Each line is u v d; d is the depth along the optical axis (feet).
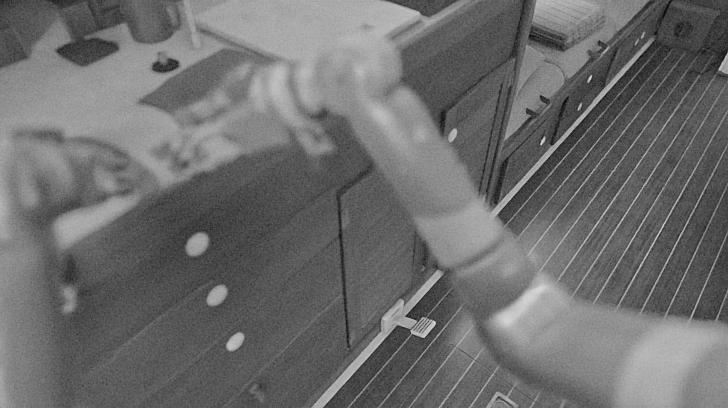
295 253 2.880
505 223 5.952
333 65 1.423
